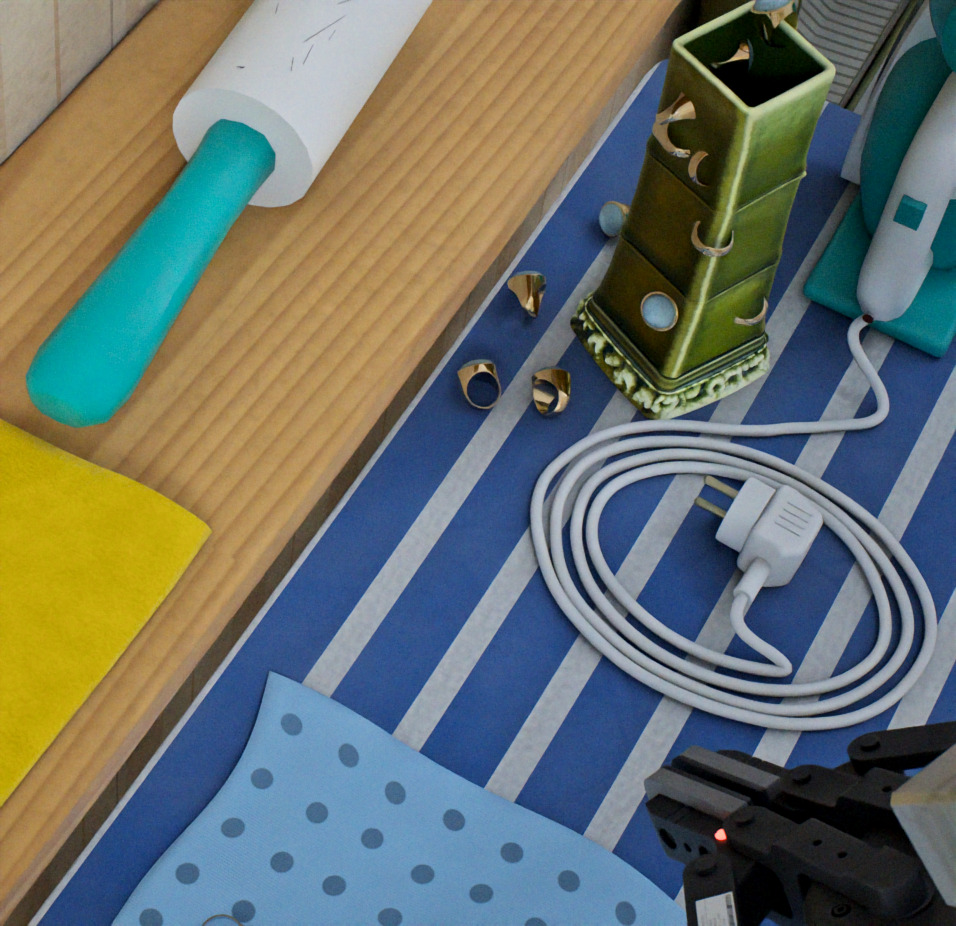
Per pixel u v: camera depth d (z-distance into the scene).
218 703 1.060
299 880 0.997
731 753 0.568
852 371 1.189
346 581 1.105
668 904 0.985
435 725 1.051
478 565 1.111
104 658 0.598
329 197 0.713
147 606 0.608
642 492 1.139
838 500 1.128
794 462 1.150
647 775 1.031
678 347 1.139
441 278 0.690
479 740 1.045
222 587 0.616
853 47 1.817
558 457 1.148
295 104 0.680
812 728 1.041
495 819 1.015
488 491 1.141
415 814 1.017
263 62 0.686
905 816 0.398
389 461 1.154
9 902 0.562
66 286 0.689
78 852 1.162
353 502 1.137
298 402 0.659
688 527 1.124
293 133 0.678
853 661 1.069
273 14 0.703
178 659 0.602
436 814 1.017
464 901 0.989
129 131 0.733
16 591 0.610
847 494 1.136
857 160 1.263
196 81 0.696
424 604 1.096
